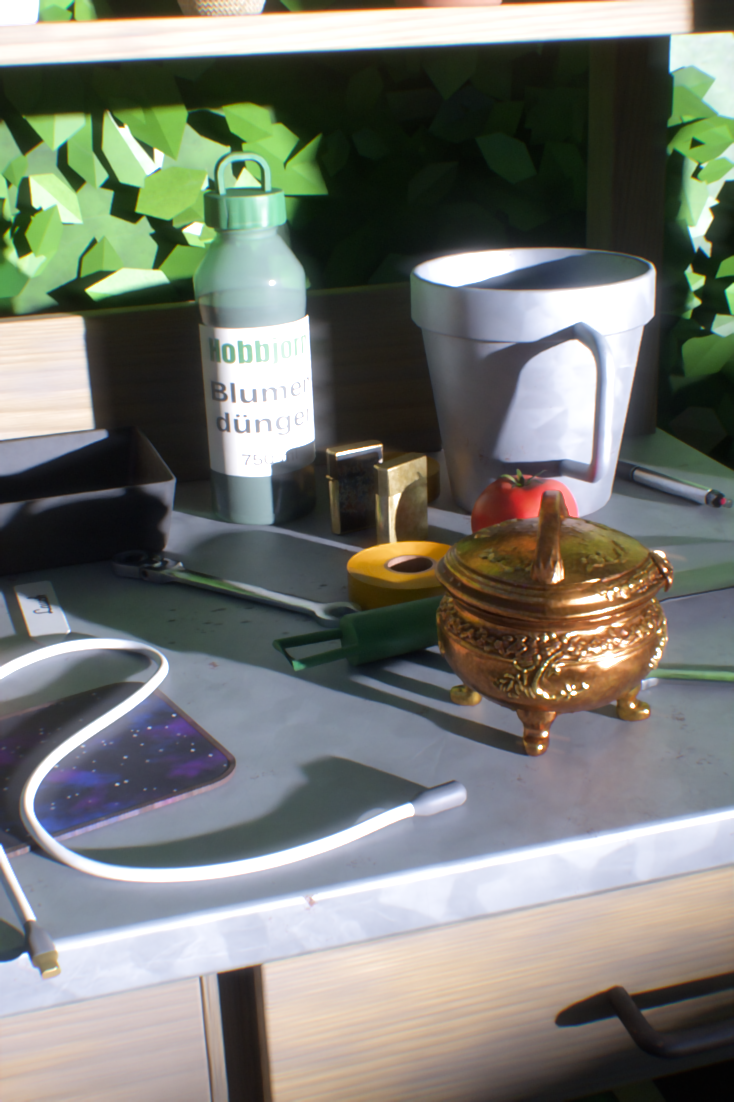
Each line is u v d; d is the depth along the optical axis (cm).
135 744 66.1
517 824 59.1
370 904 55.9
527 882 57.8
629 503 95.8
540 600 61.1
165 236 114.3
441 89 113.0
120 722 68.2
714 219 127.4
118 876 56.0
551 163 118.2
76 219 111.0
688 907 61.8
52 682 73.2
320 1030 58.4
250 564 87.8
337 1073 59.4
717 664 72.4
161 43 81.5
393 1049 59.8
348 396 104.8
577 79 119.5
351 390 104.7
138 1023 58.4
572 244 124.4
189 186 109.6
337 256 117.2
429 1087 61.1
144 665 74.7
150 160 109.7
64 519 86.7
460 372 89.5
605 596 61.6
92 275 113.0
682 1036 59.0
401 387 105.7
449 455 94.6
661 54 100.5
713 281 129.5
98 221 112.5
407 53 112.1
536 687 62.1
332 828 59.3
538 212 120.3
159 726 67.7
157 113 107.4
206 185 110.7
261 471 92.5
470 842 57.9
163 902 54.8
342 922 55.9
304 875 56.2
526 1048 61.9
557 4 87.2
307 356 92.6
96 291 110.6
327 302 101.9
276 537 92.1
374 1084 60.2
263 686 71.9
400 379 105.5
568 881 58.4
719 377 133.1
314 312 101.9
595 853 58.3
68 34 79.9
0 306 112.6
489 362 87.8
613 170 102.5
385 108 115.8
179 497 100.4
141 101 107.4
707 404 133.8
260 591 82.1
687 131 121.3
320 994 57.8
